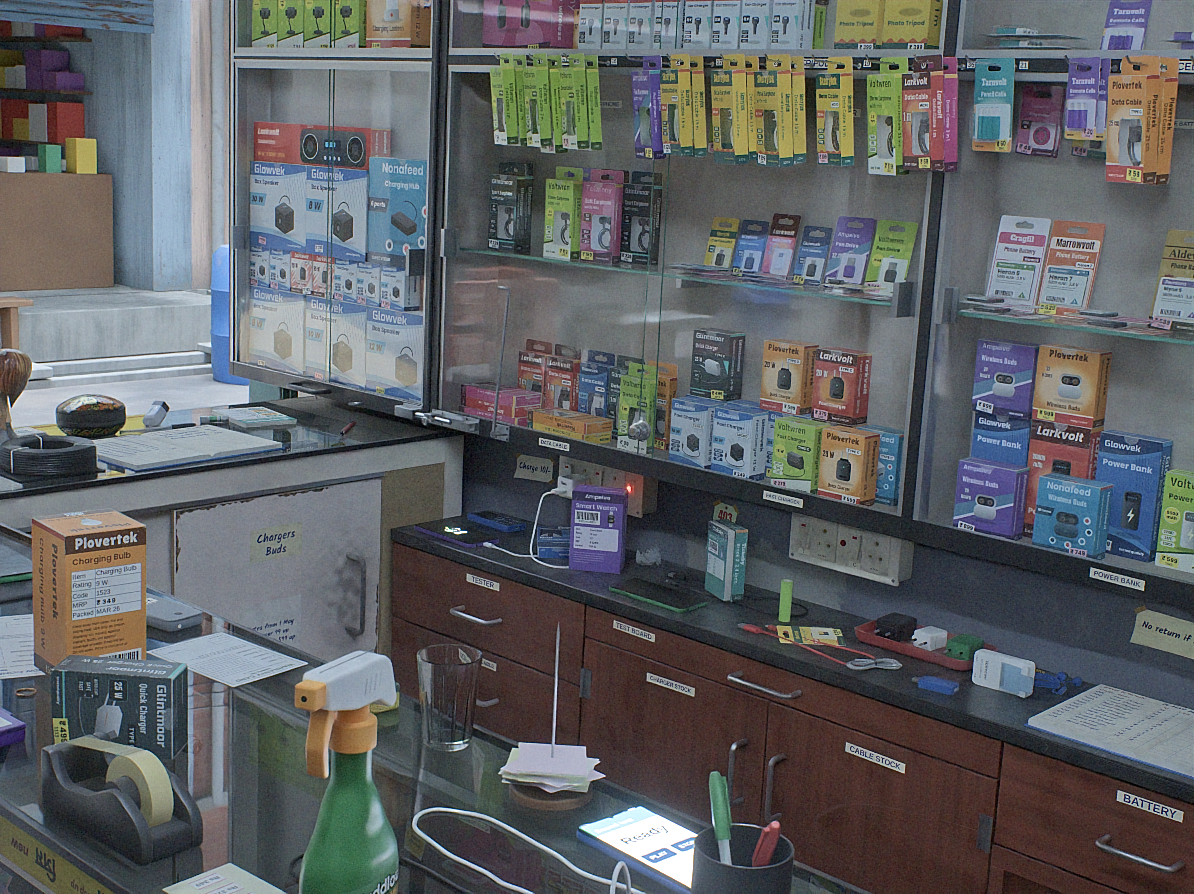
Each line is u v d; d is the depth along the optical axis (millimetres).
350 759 1050
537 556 2774
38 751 1427
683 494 2754
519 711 2739
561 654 2650
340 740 1045
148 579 2614
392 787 1387
